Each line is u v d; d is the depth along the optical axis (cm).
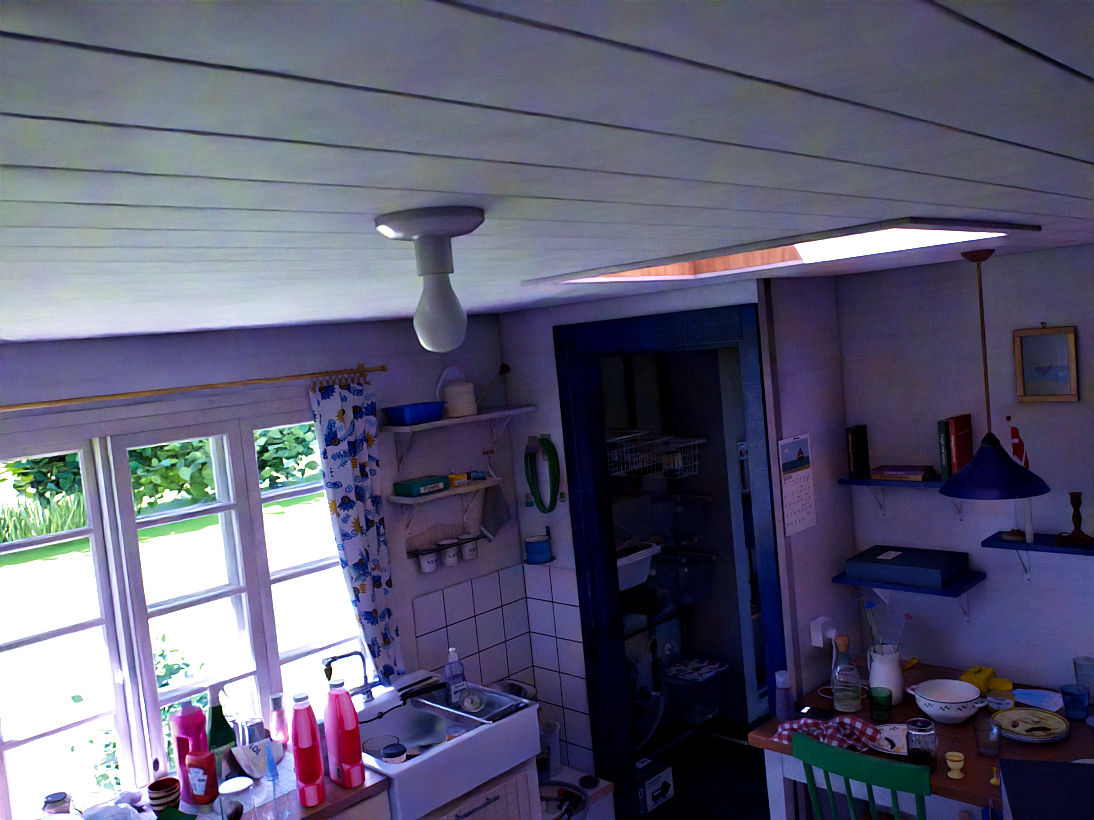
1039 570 309.4
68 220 80.7
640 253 169.6
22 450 269.7
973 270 313.3
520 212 102.6
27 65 41.5
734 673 458.8
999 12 47.5
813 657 330.3
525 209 100.7
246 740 295.6
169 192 72.9
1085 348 292.4
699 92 57.9
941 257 288.2
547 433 385.5
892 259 272.2
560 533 386.8
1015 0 45.8
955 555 322.4
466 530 382.5
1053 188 129.1
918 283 326.7
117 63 42.4
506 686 383.5
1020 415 308.1
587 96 56.2
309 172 70.5
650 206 107.9
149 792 258.5
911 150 86.7
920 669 331.2
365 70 47.0
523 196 92.3
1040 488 263.8
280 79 47.1
